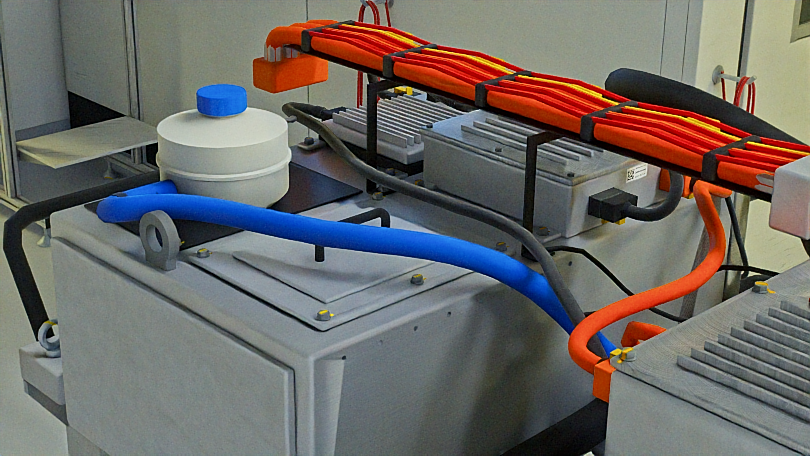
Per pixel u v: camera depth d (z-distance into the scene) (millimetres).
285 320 1278
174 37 4681
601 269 1380
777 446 918
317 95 4182
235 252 1391
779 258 3672
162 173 1510
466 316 1347
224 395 1313
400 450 1338
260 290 1320
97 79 5140
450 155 1561
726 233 1646
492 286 1363
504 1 3511
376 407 1294
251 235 1444
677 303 1615
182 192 1488
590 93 1406
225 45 4472
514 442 1468
